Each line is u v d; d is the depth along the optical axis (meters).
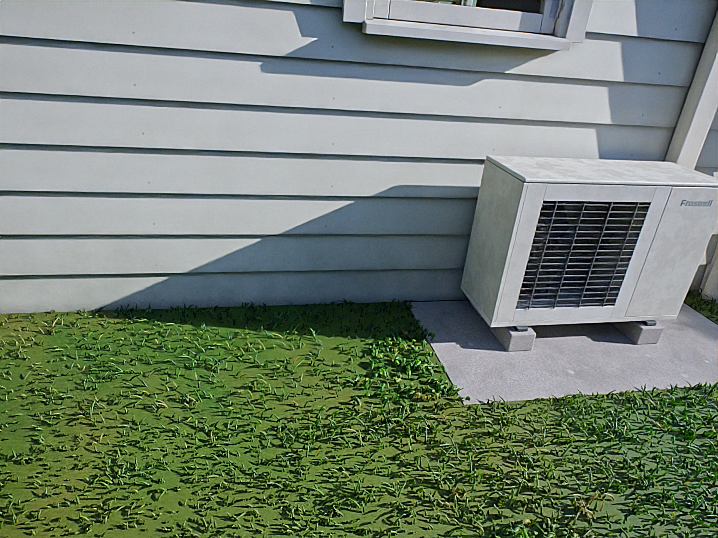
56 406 1.389
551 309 1.799
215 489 1.192
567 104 1.835
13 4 1.384
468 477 1.286
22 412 1.359
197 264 1.830
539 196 1.578
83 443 1.282
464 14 1.633
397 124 1.749
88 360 1.576
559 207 1.765
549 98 1.812
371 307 1.968
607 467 1.336
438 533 1.137
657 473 1.350
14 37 1.423
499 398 1.576
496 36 1.612
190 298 1.886
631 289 1.831
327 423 1.417
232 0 1.486
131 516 1.112
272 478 1.234
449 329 1.915
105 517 1.104
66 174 1.606
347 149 1.745
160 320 1.808
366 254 1.952
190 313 1.866
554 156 1.916
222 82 1.575
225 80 1.574
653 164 1.882
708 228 1.772
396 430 1.415
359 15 1.540
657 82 1.860
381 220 1.898
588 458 1.380
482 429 1.446
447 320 1.973
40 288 1.761
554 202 1.743
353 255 1.942
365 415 1.458
